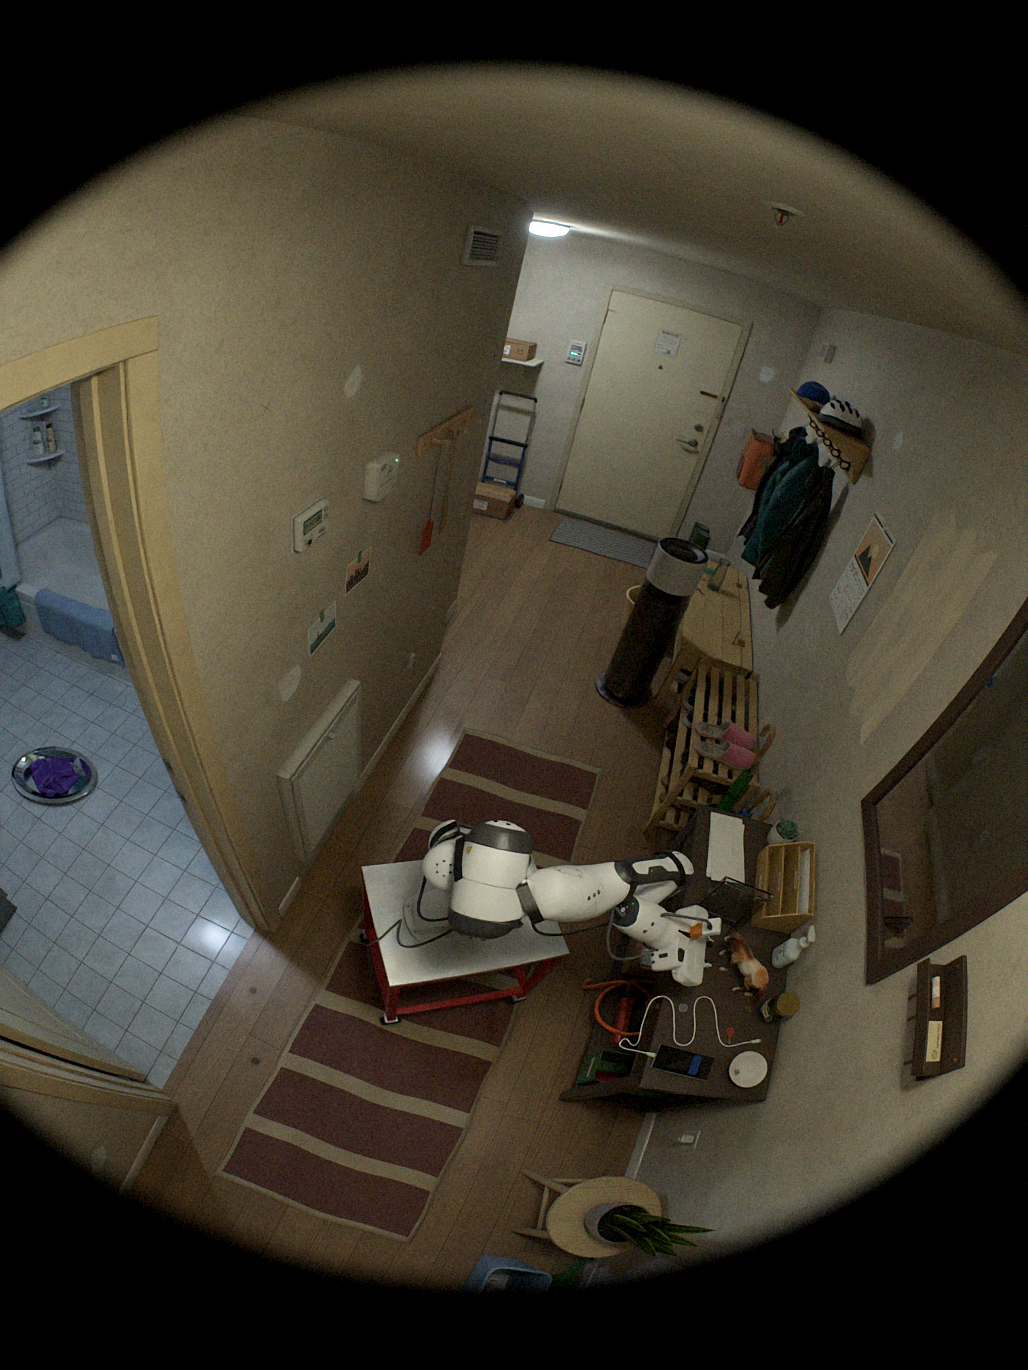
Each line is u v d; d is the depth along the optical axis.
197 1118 1.324
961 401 1.207
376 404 1.343
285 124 0.498
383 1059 1.663
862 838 1.297
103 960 1.684
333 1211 1.152
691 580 2.599
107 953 1.711
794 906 1.375
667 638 2.863
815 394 2.475
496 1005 1.885
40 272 0.362
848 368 2.332
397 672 2.486
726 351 3.443
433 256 1.198
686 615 3.104
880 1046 0.793
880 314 1.787
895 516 1.634
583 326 3.640
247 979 1.795
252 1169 1.219
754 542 2.889
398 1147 1.404
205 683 1.115
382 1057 1.668
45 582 3.064
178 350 0.659
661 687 3.128
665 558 2.570
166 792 2.315
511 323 3.763
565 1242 0.901
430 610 2.633
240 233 0.612
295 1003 1.767
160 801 2.275
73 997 1.526
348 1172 1.293
